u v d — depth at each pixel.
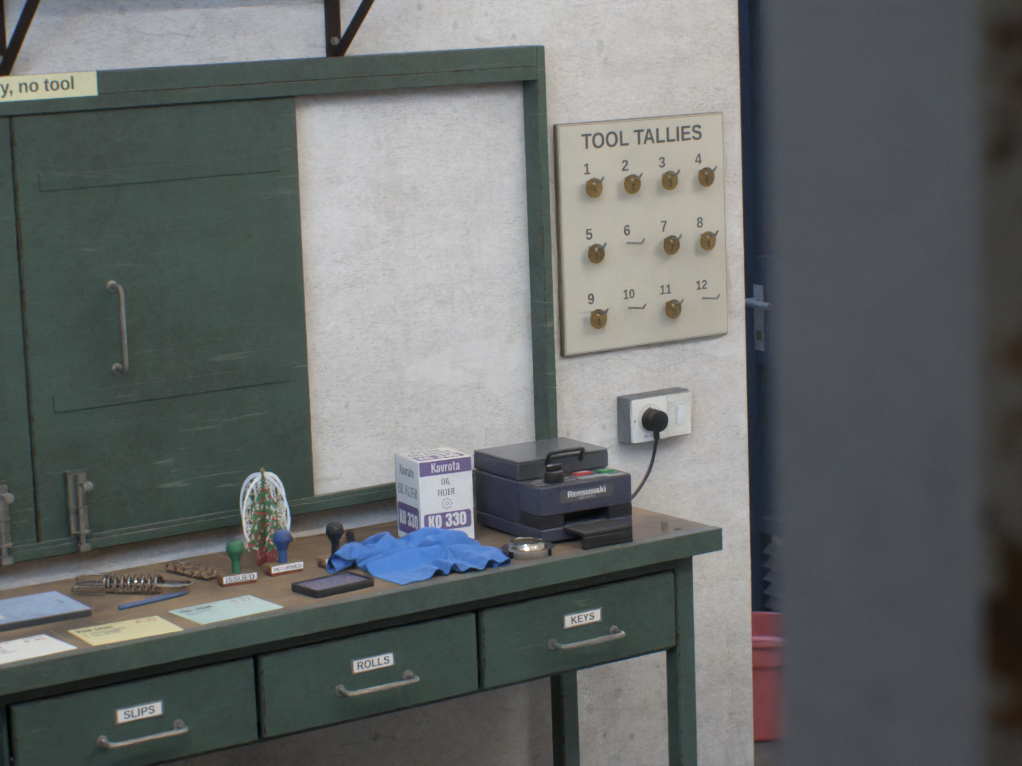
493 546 4.400
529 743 4.874
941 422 0.218
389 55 4.468
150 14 4.250
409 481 4.437
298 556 4.376
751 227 6.458
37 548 4.184
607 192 4.816
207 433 4.354
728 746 5.167
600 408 4.884
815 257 0.229
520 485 4.416
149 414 4.287
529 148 4.702
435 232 4.624
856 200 0.223
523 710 4.857
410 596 4.116
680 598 4.483
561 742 4.831
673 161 4.899
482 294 4.698
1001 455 0.214
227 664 3.967
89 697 3.834
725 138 4.988
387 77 4.471
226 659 3.969
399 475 4.473
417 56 4.502
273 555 4.327
